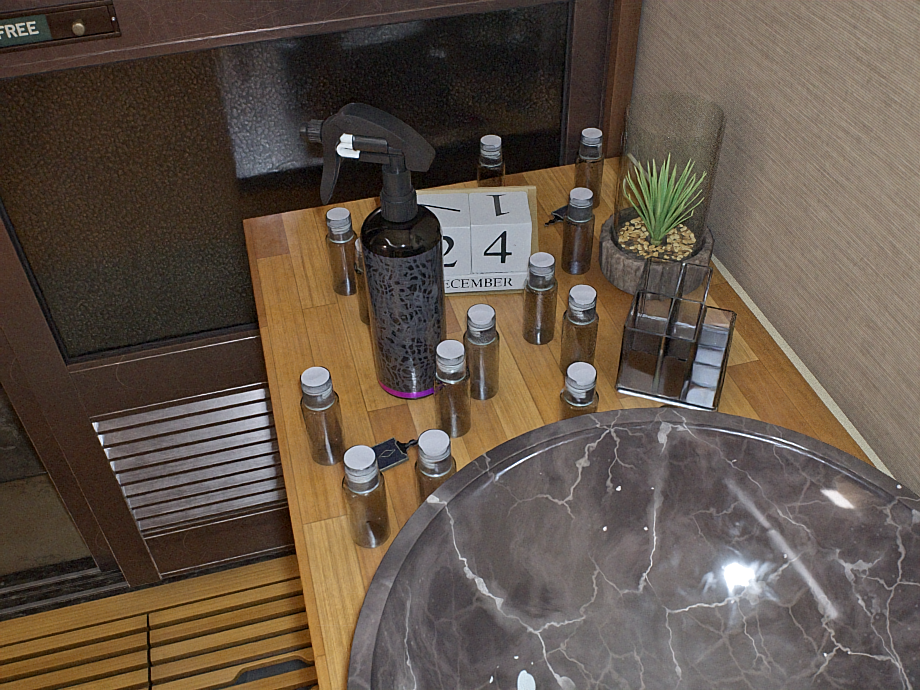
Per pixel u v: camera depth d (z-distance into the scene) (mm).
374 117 706
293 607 1566
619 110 1163
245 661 1505
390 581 563
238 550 1605
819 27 761
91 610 1568
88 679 1482
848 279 794
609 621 647
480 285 987
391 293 782
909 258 710
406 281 772
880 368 774
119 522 1473
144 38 978
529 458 647
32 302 1157
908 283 717
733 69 910
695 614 649
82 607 1573
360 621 543
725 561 656
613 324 952
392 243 750
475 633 605
